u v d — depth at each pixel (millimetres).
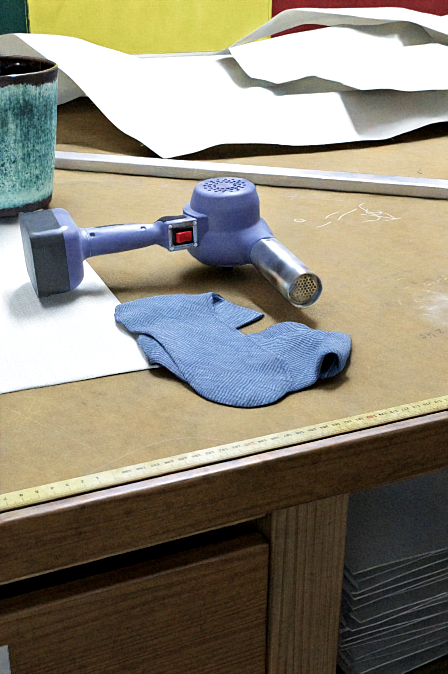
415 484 1026
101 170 1367
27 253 880
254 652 751
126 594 671
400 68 1695
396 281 939
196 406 684
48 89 1077
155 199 1228
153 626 694
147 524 592
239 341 770
